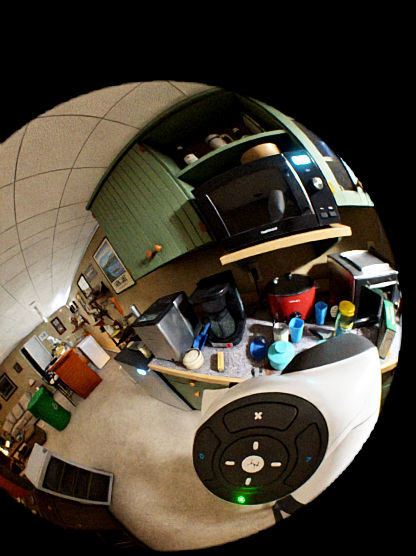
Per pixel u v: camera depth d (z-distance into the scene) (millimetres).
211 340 741
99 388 2578
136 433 1297
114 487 597
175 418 1299
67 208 619
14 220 318
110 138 223
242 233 369
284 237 291
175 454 890
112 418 1673
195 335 881
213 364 644
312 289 376
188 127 199
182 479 606
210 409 62
